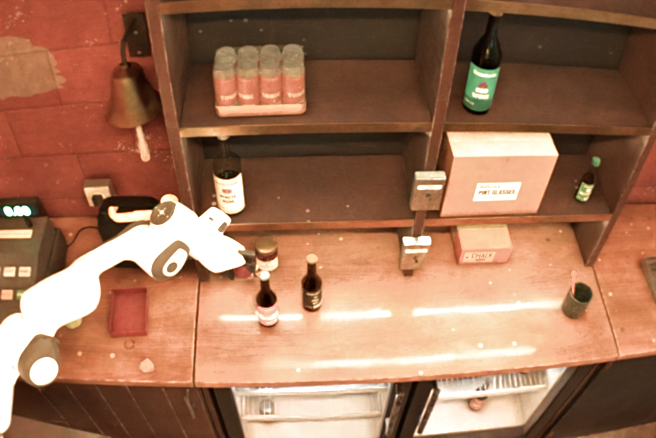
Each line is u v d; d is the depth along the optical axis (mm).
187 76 1612
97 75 1685
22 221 1867
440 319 1912
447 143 1691
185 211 1454
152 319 1883
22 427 1656
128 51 1634
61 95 1725
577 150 1995
